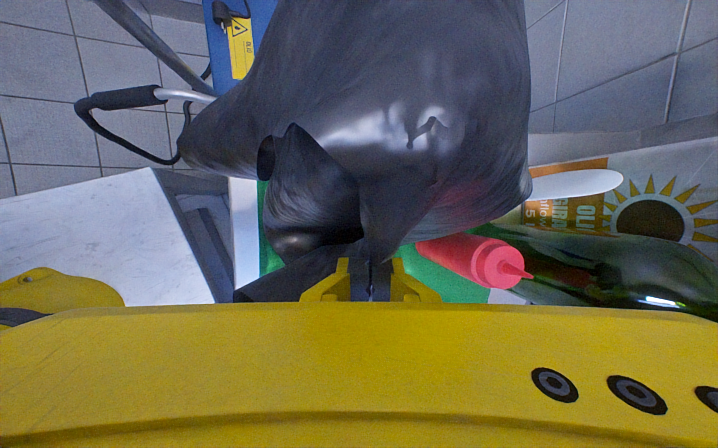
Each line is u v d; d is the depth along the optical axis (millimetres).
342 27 134
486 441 64
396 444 63
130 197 552
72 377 78
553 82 730
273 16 181
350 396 69
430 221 195
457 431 65
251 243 423
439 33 97
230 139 207
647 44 565
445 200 148
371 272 138
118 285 561
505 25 110
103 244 551
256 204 420
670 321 93
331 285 122
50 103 1117
